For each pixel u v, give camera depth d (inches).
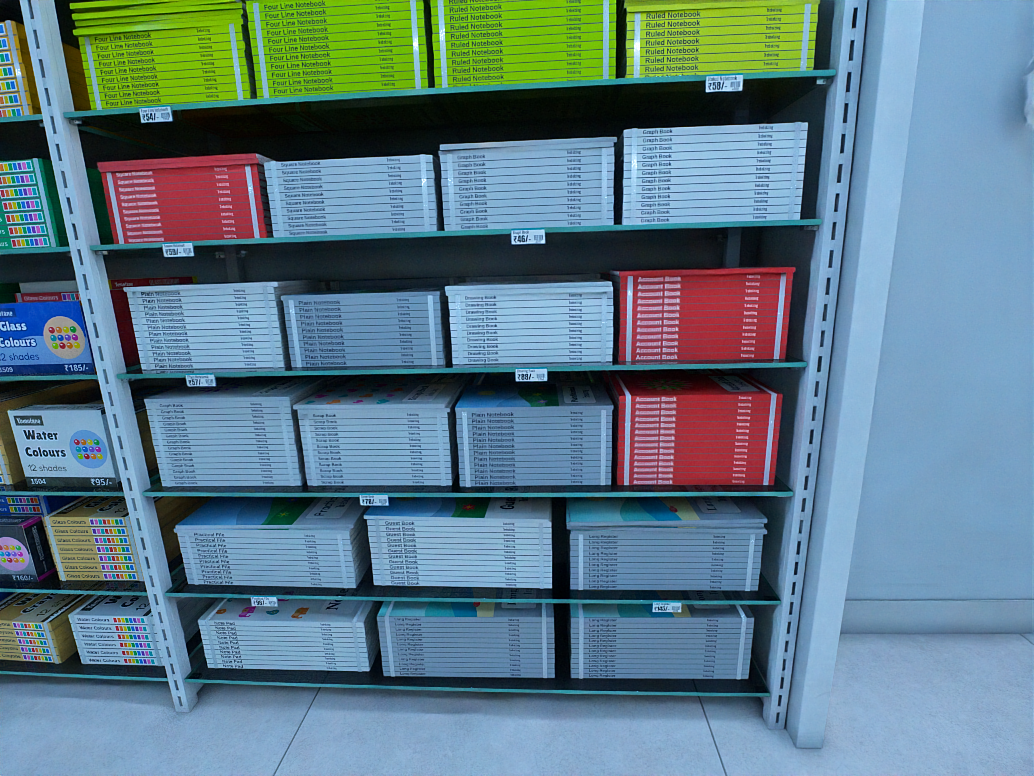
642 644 38.50
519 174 31.19
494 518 36.66
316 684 39.66
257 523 38.15
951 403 41.99
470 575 38.04
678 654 38.57
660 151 30.21
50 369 35.71
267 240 31.77
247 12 29.84
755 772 34.81
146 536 37.22
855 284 28.77
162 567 38.47
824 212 29.47
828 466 31.88
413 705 41.21
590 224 31.57
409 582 38.55
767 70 28.83
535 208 31.59
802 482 33.28
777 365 31.75
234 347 34.90
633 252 47.15
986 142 37.30
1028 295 39.64
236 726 39.60
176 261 49.84
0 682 44.23
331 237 31.50
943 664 43.33
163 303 34.52
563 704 40.90
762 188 30.32
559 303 32.82
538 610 39.16
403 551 37.96
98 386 46.21
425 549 37.79
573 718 39.59
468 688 38.89
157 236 33.22
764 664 41.78
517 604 39.93
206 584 39.38
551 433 34.83
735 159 30.04
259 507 40.75
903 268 39.74
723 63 28.87
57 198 33.17
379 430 35.55
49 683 44.08
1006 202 38.17
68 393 43.27
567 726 38.91
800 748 36.40
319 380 40.29
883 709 39.26
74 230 32.29
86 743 38.25
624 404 34.11
